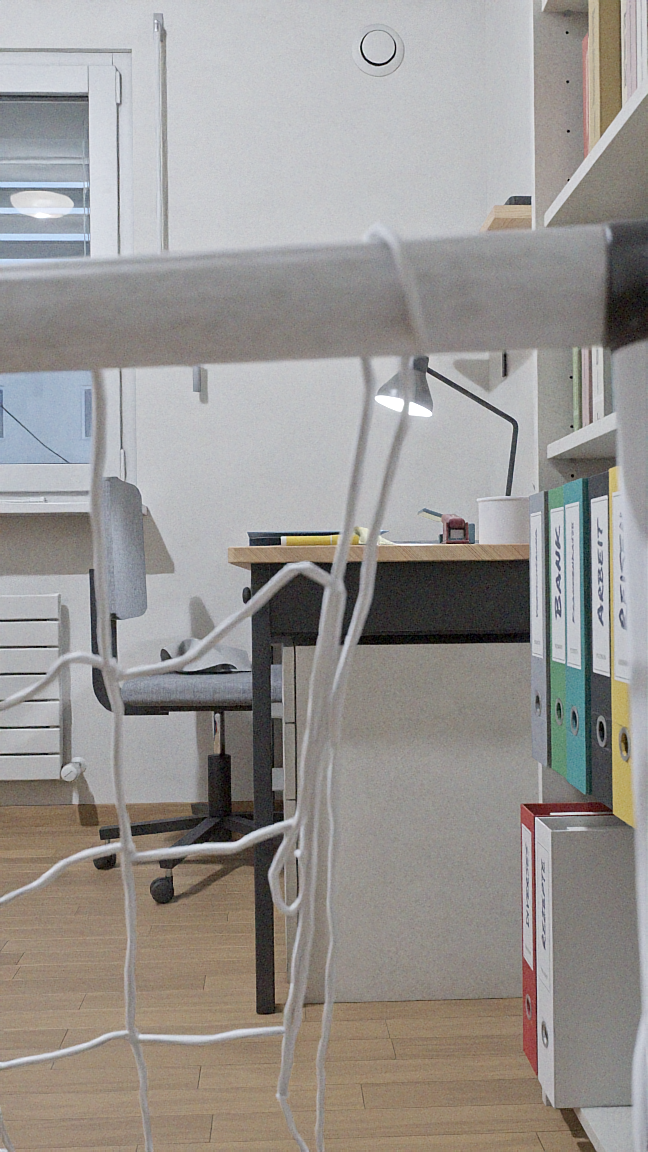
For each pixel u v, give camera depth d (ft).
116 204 9.961
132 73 9.963
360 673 5.704
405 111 10.064
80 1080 4.845
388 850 5.709
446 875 5.722
